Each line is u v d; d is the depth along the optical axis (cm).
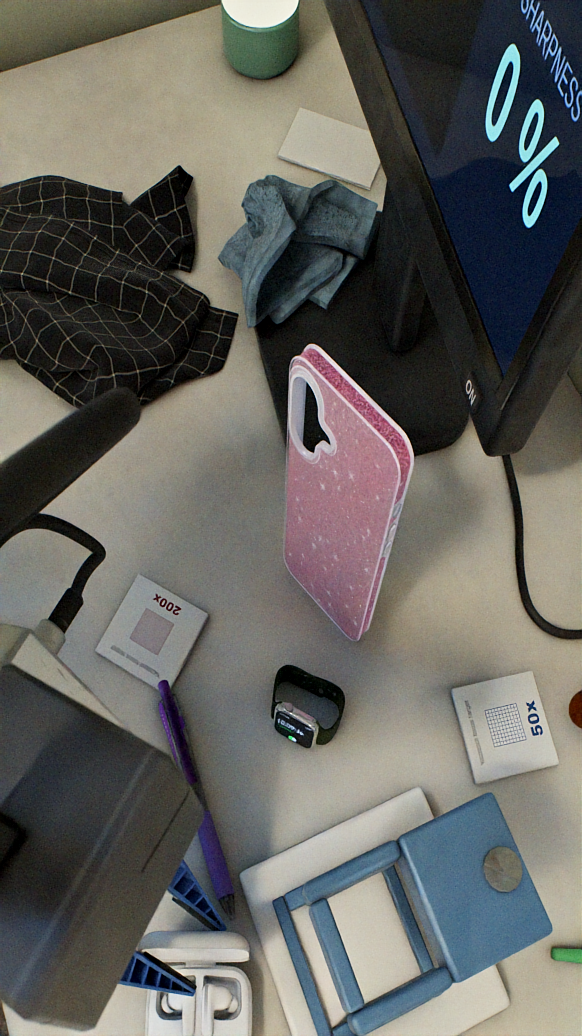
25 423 45.8
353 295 47.5
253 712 40.5
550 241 26.3
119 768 10.2
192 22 56.5
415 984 25.9
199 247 50.1
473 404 33.3
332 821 38.8
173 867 11.6
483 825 27.5
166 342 46.2
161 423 45.9
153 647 41.1
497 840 27.4
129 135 53.0
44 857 9.9
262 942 36.0
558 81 24.5
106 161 52.3
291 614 42.3
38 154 52.4
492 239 29.8
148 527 43.8
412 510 44.3
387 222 42.0
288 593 42.6
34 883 9.8
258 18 51.2
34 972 9.3
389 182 38.2
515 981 36.6
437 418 44.8
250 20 51.4
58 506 44.1
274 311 46.4
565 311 26.7
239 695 40.8
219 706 40.6
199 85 54.6
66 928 9.5
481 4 27.9
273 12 51.0
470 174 30.5
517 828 38.8
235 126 53.4
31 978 9.3
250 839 38.5
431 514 44.3
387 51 35.7
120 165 52.2
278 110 53.9
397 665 41.4
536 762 39.4
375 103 38.1
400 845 27.4
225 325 48.0
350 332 46.6
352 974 26.0
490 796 27.9
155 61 55.3
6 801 10.4
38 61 55.1
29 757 10.7
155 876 11.1
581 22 23.1
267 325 46.7
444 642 41.9
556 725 40.5
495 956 26.2
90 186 49.0
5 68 55.7
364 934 36.0
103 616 42.1
